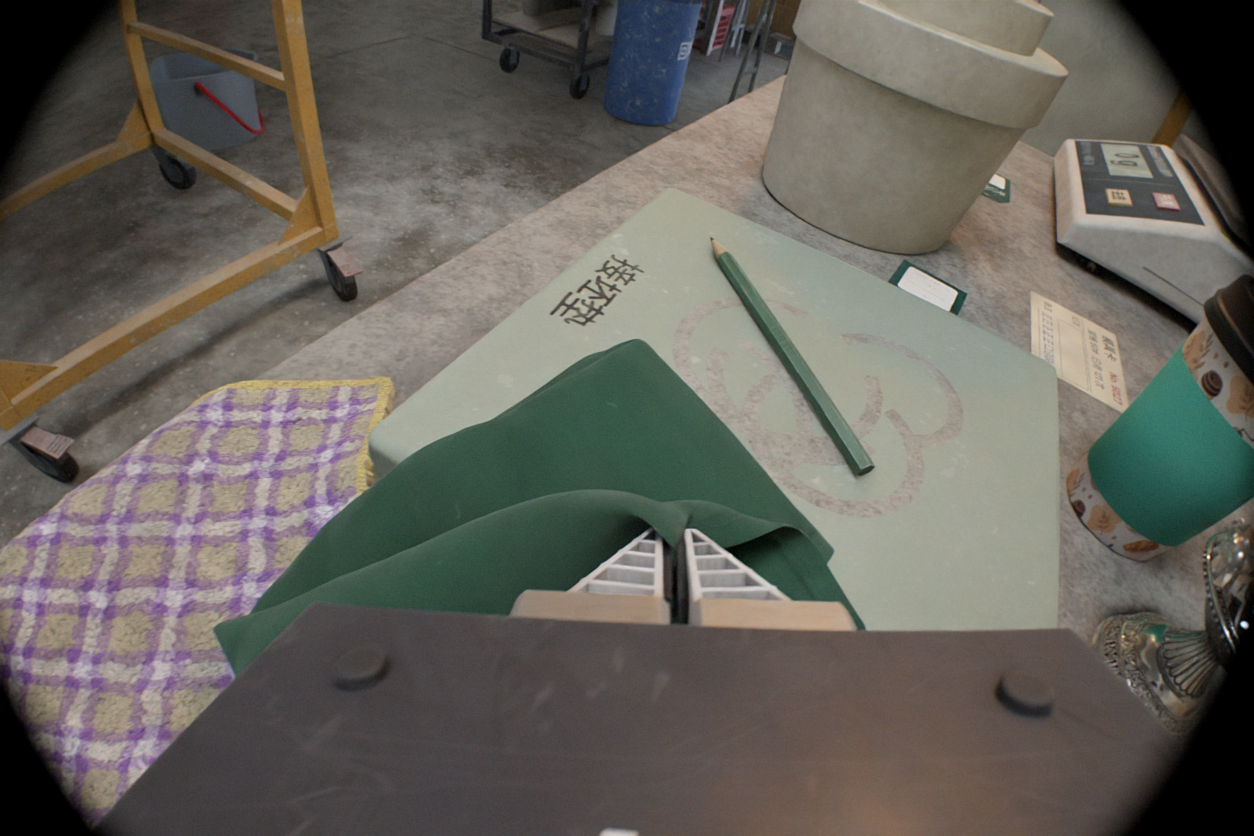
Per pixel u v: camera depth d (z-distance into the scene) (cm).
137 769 13.7
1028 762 5.1
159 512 19.2
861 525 19.6
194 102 167.0
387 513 17.8
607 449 17.9
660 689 6.4
